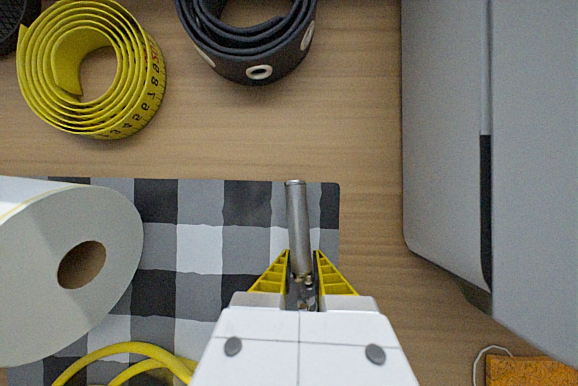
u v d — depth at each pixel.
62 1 0.149
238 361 0.062
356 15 0.155
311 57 0.157
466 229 0.091
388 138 0.154
